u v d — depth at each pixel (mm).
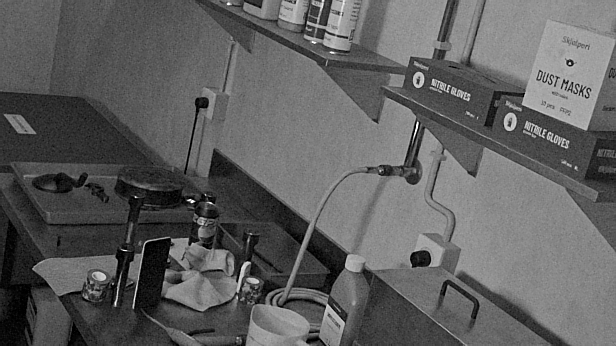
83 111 3265
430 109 1649
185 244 2302
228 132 2792
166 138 3175
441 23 1938
